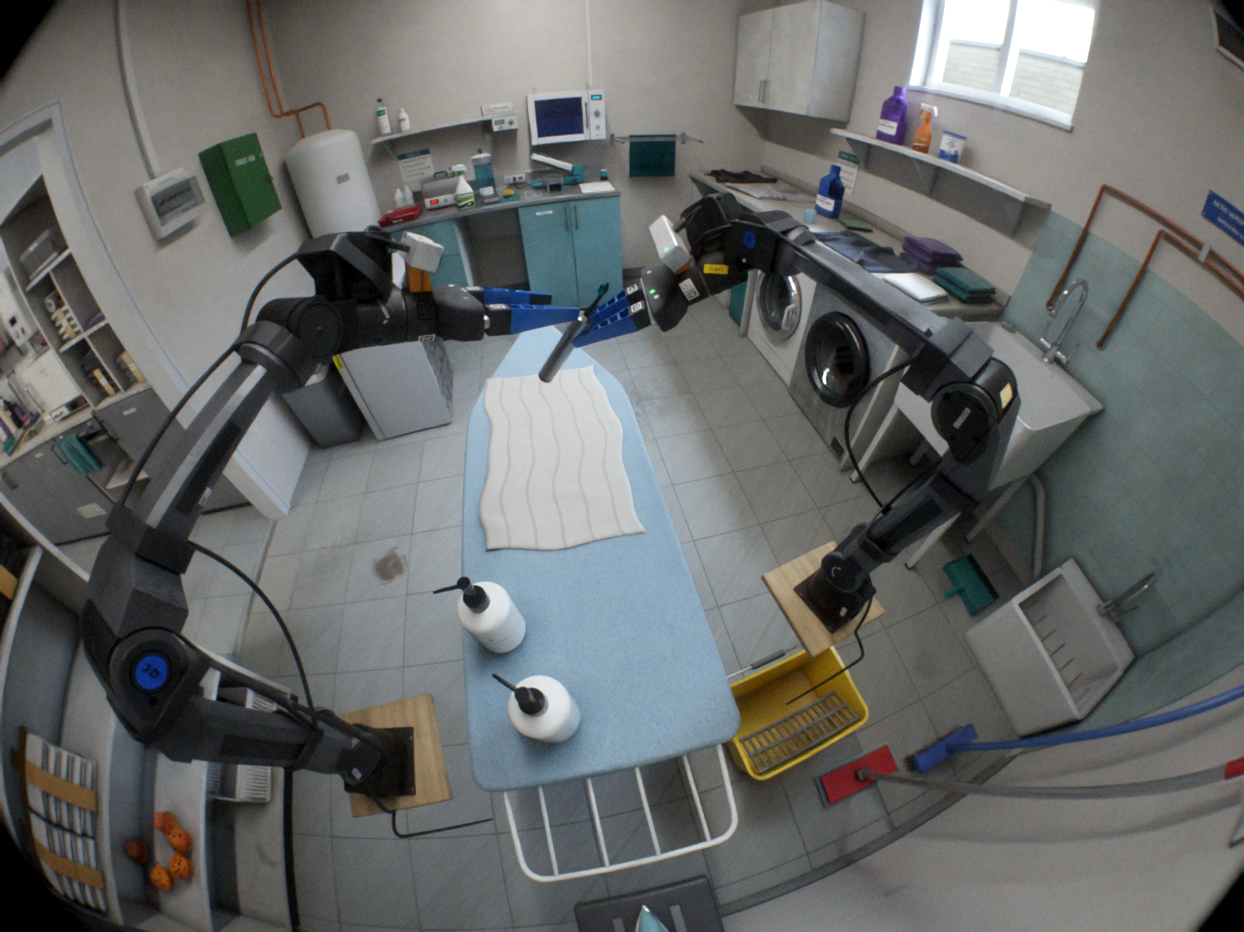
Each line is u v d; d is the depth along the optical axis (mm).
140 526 153
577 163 2615
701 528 1729
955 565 1536
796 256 374
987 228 1323
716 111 2511
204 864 438
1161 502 798
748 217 387
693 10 1944
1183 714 300
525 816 992
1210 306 532
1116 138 649
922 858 627
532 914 782
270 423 1725
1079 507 1143
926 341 279
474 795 1024
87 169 499
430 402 2037
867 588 519
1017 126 999
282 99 1633
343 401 1968
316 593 1472
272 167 1673
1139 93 478
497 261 3007
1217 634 444
